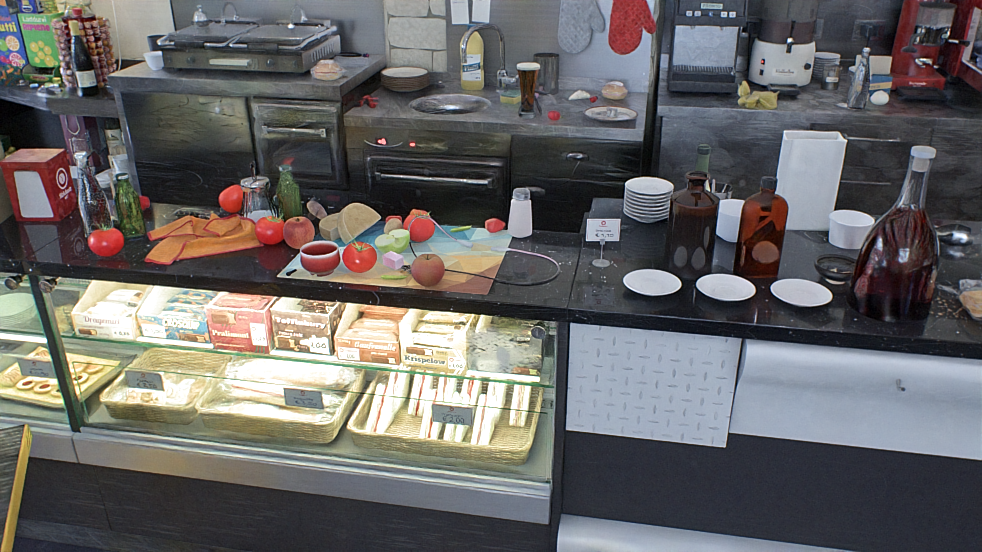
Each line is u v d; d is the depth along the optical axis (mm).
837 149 1868
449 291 1681
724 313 1594
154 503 2149
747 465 1776
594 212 2065
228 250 1861
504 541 1978
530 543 1965
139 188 3415
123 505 2175
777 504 1806
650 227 1978
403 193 3167
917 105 3025
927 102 3063
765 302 1634
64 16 3666
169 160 3305
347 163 3188
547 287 1696
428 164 3095
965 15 3046
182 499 2123
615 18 3212
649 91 3394
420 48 3483
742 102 2999
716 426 1717
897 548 1798
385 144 3101
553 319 1635
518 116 3057
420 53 3495
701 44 3247
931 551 1784
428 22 3426
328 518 2055
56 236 1940
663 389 1702
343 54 3543
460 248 1870
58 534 2322
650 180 2039
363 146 3123
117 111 3390
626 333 1661
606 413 1754
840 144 1862
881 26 3382
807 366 1552
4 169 1965
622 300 1644
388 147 3105
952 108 2986
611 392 1729
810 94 3177
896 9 3351
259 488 2054
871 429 1669
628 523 1904
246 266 1790
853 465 1727
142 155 3318
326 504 2035
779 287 1667
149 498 2144
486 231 1957
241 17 3486
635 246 1879
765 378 1602
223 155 3249
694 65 3256
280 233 1865
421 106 3317
